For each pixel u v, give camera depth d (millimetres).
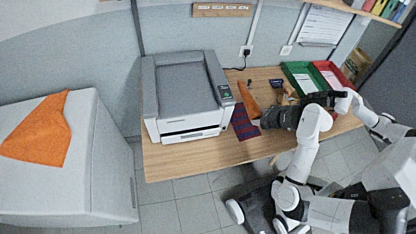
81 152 638
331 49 1227
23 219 575
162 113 675
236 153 822
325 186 719
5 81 691
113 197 828
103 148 847
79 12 617
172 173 739
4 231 853
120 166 1070
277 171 1559
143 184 1383
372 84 1793
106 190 764
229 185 1455
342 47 1234
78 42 724
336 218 343
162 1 705
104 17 679
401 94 1417
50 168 574
